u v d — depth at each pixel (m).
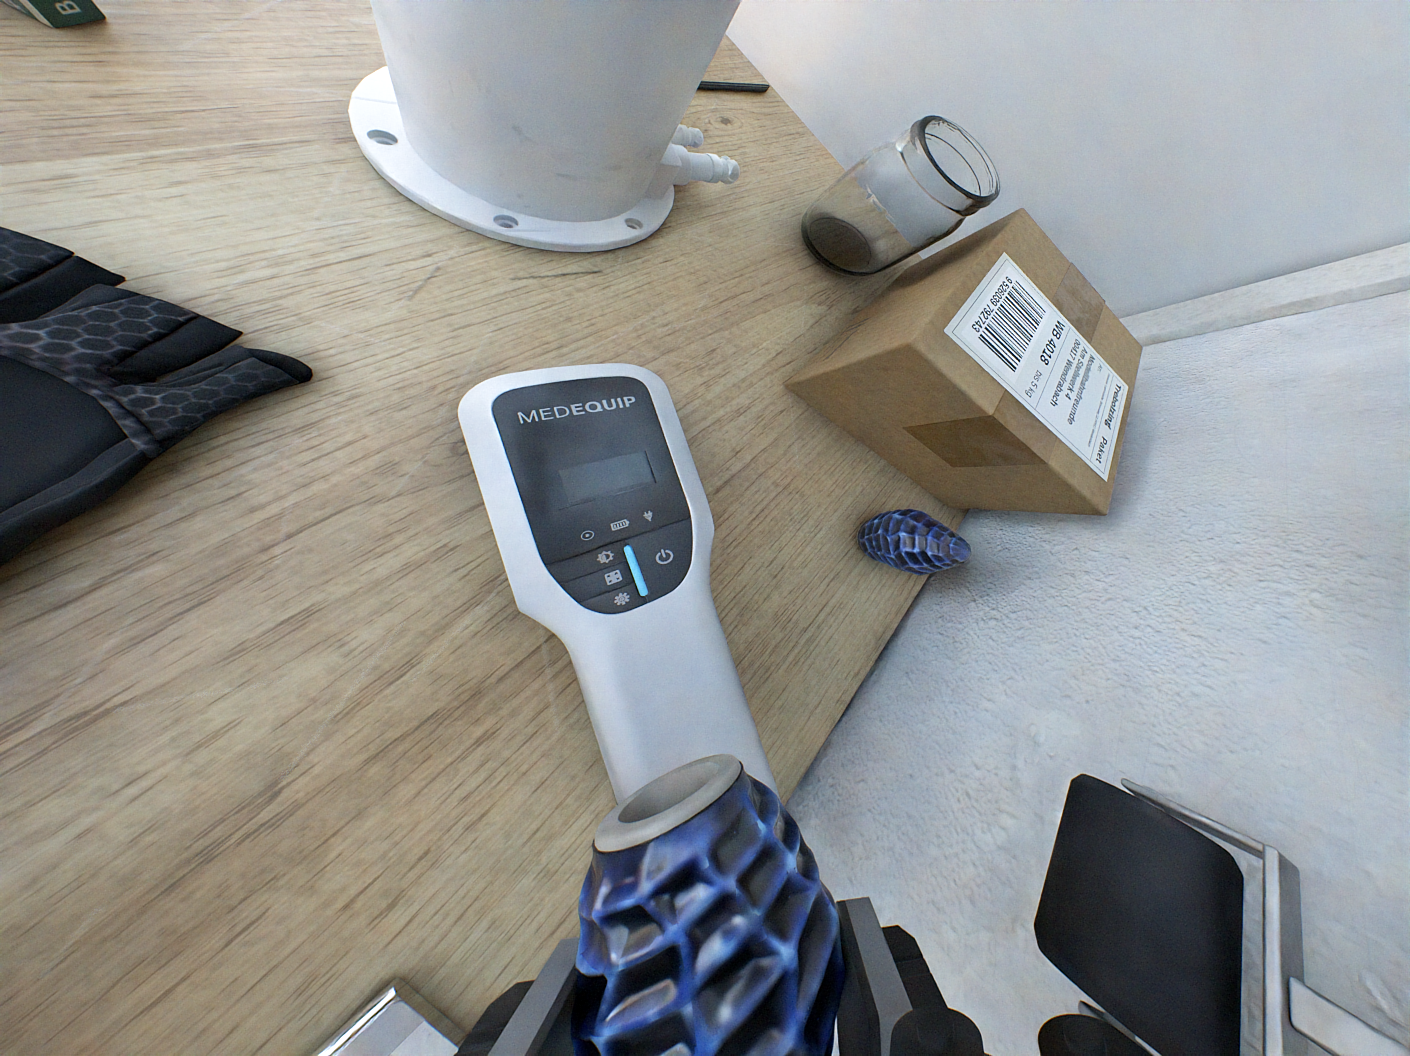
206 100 0.165
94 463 0.122
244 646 0.135
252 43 0.177
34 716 0.114
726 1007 0.067
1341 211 0.363
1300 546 0.204
